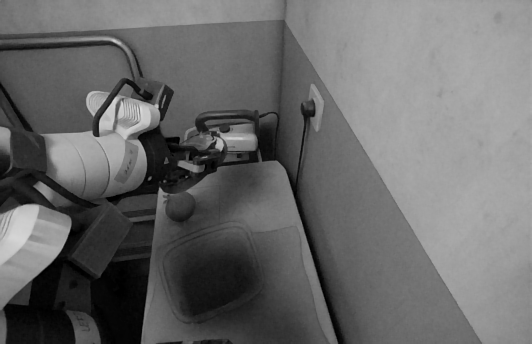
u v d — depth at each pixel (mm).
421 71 305
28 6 751
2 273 117
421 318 351
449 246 293
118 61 884
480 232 253
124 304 1431
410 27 314
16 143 215
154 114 301
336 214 611
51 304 147
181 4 802
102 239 170
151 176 341
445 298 305
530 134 203
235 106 1068
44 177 221
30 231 117
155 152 340
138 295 1463
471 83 245
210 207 771
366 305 508
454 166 274
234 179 842
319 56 607
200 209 766
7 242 114
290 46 830
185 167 381
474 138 249
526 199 211
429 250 324
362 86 437
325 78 588
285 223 736
